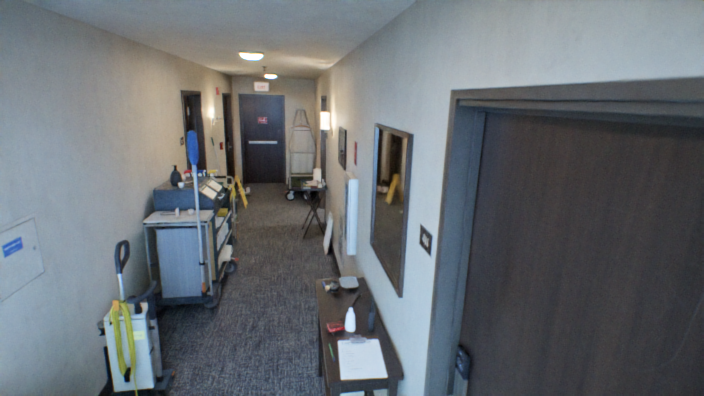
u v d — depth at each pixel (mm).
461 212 1278
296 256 4876
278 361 2938
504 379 1110
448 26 1252
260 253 4936
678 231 606
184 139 4446
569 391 850
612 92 606
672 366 620
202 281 3170
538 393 957
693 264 585
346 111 3584
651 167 649
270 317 3516
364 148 2723
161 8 1866
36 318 1869
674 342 616
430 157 1428
